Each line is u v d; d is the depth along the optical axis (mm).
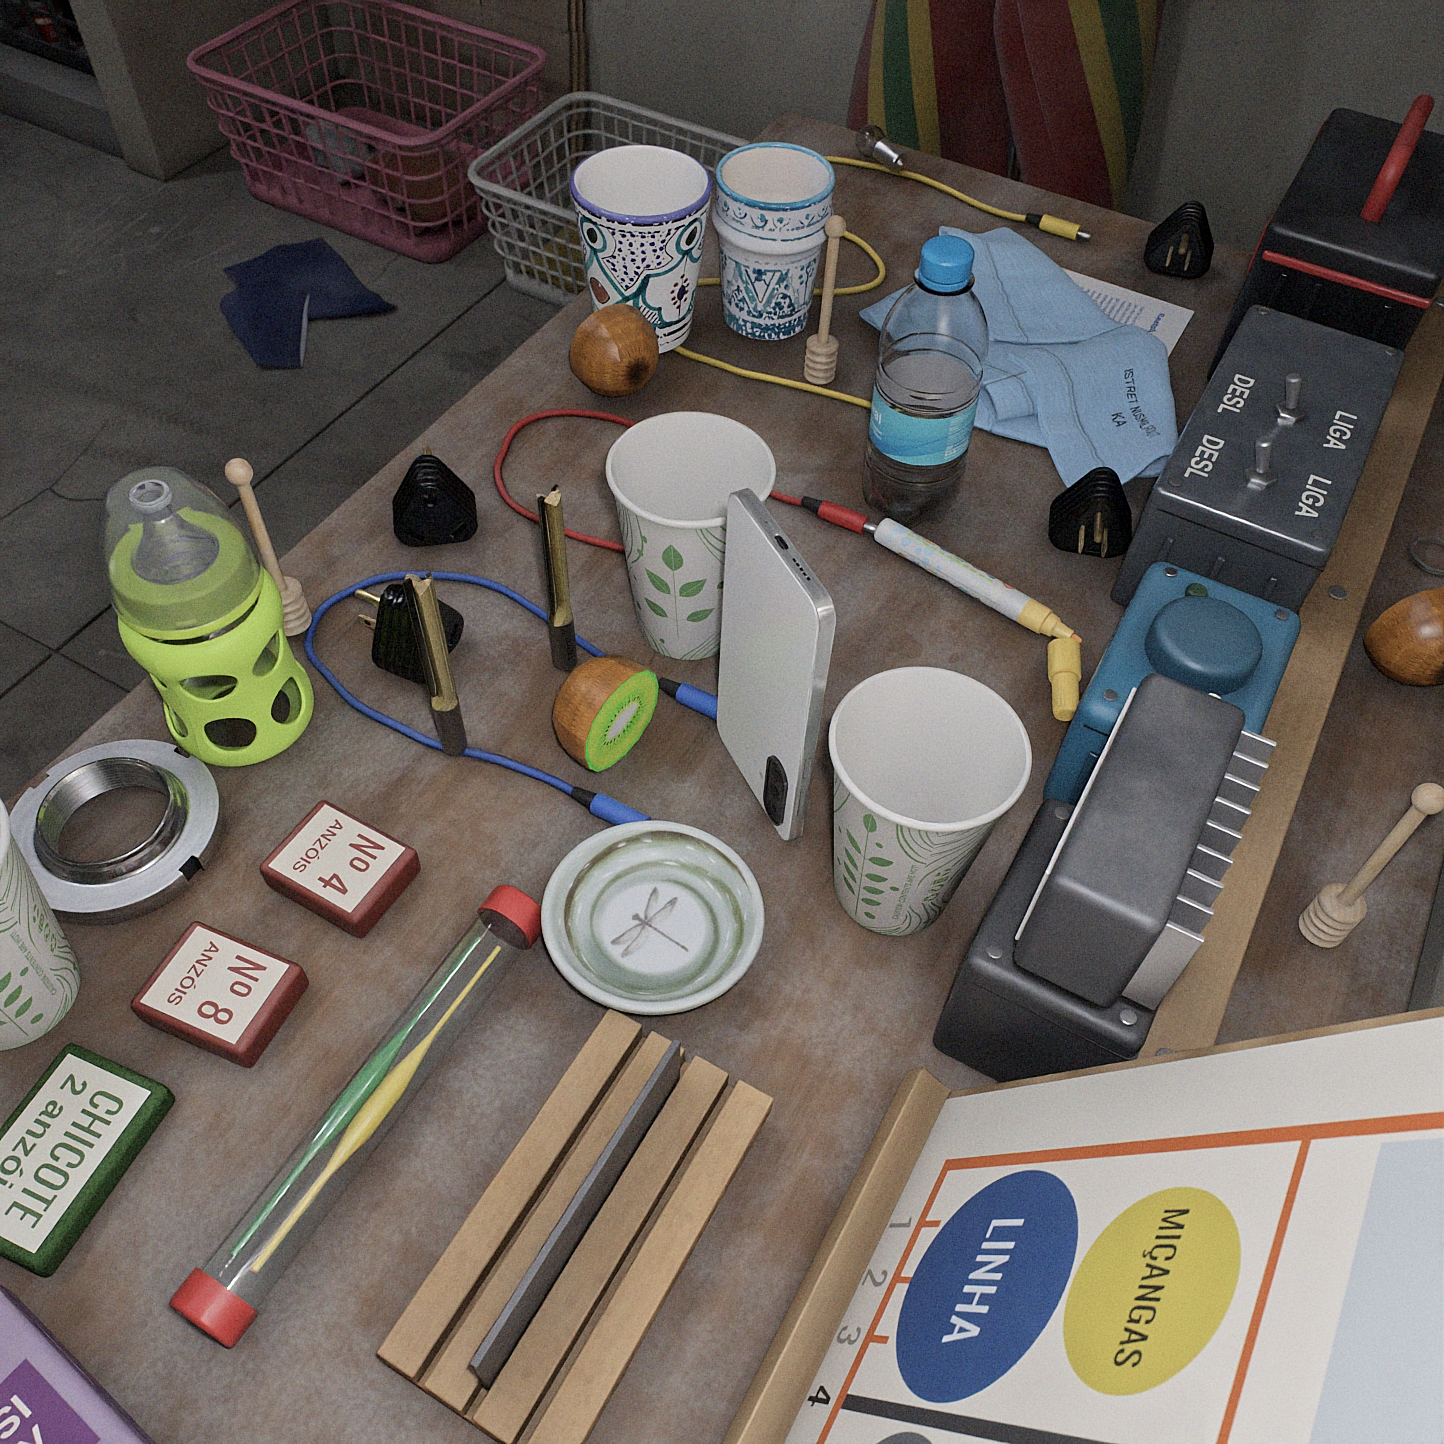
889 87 1946
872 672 658
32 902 481
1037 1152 426
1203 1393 300
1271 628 574
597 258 756
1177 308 867
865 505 736
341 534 707
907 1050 531
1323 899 553
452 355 2164
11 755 1625
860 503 737
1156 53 1901
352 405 2080
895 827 479
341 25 2655
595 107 2476
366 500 724
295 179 2325
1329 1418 269
